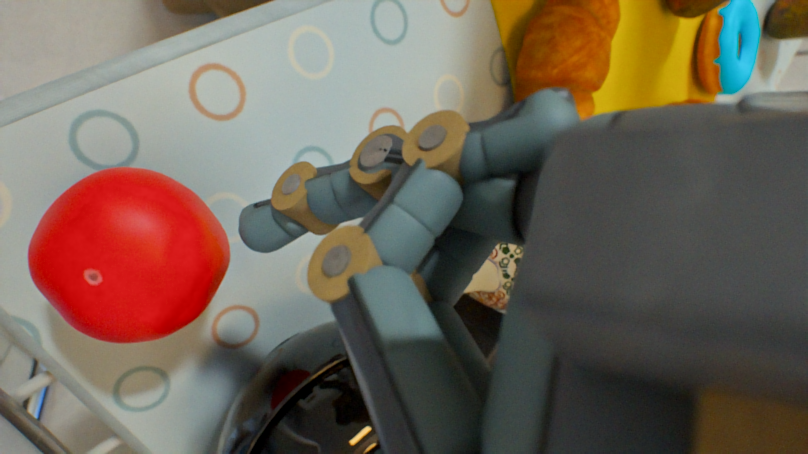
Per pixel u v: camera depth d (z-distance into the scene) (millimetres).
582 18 242
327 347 171
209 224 146
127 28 822
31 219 157
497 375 51
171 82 173
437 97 252
